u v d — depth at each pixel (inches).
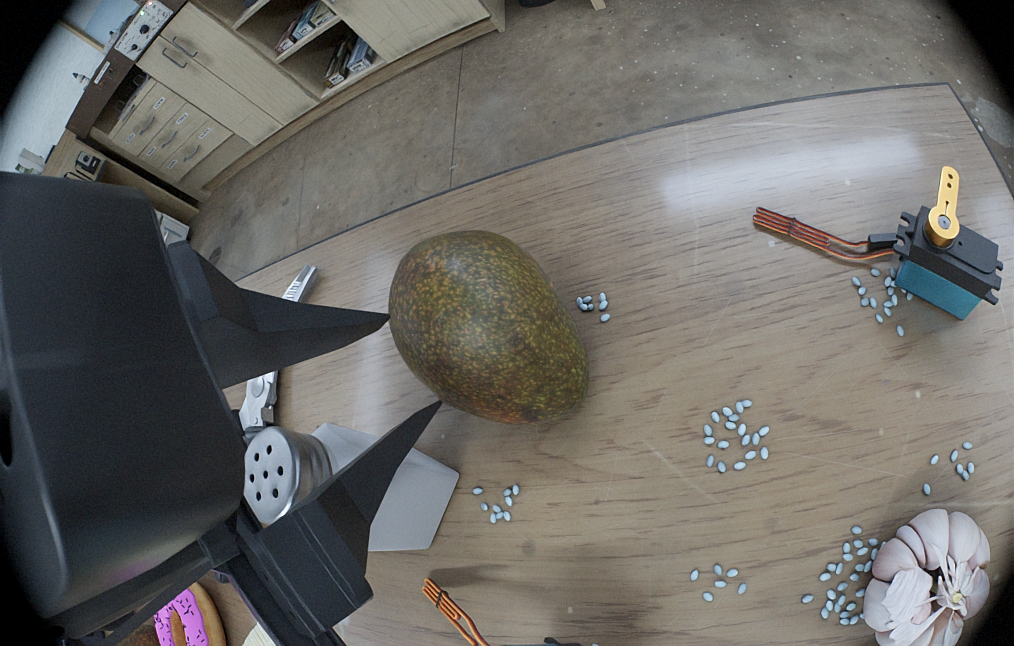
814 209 7.77
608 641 7.15
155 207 89.81
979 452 5.06
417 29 60.07
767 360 7.50
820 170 7.88
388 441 5.85
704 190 8.97
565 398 7.86
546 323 7.48
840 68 36.62
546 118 51.83
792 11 41.06
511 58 58.66
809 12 39.94
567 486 8.46
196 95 64.78
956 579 3.83
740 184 8.63
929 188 6.60
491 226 11.14
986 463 4.92
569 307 9.57
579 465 8.49
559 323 7.66
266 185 79.30
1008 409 4.91
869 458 6.15
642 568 7.37
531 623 7.86
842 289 7.15
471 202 11.68
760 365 7.54
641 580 7.31
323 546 4.01
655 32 49.01
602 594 7.51
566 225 10.20
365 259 12.85
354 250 13.22
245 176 86.31
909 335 6.32
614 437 8.36
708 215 8.78
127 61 52.18
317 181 70.12
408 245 12.22
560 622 7.64
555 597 7.85
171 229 85.51
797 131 8.32
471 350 7.22
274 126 75.95
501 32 62.09
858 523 5.91
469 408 7.92
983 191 5.91
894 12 34.28
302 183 72.38
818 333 7.18
